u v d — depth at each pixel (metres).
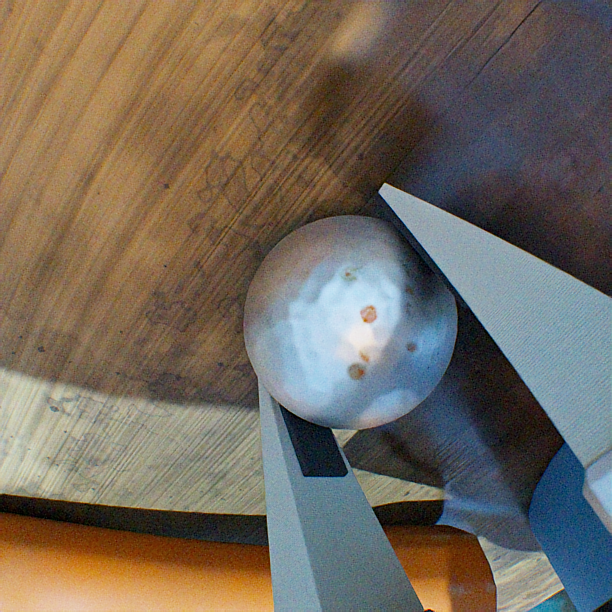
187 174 0.092
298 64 0.084
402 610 0.071
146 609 0.120
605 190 0.110
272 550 0.080
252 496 0.151
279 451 0.088
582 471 0.156
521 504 0.190
